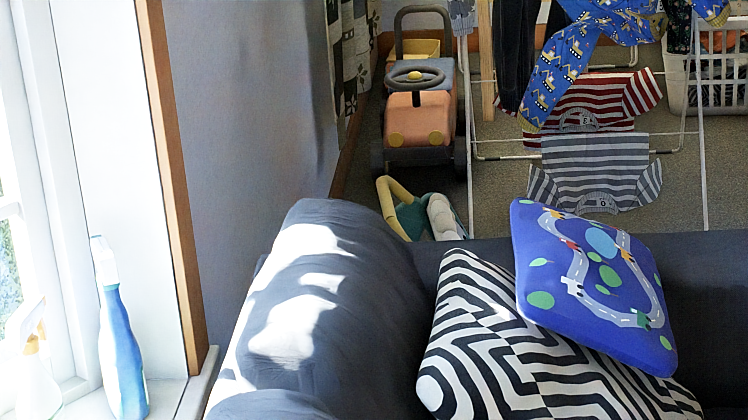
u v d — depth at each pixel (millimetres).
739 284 2318
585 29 3270
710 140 4452
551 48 3258
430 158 4196
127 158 2260
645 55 5190
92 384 2389
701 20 4461
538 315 2032
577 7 3239
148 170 2265
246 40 3004
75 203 2286
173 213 2297
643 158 3714
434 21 5344
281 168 3356
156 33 2217
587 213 4056
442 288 2138
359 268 2004
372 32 4679
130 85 2213
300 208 2212
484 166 4409
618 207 3764
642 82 4093
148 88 2219
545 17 5304
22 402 2185
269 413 1656
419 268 2429
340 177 4251
